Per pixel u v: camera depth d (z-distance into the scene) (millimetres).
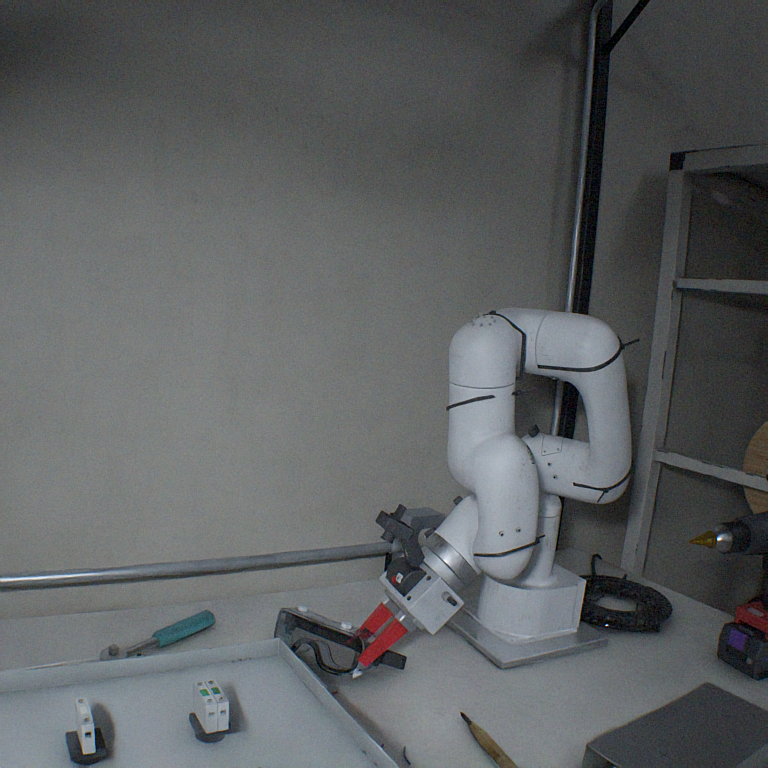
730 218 1650
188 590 1022
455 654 903
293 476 1093
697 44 1498
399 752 673
